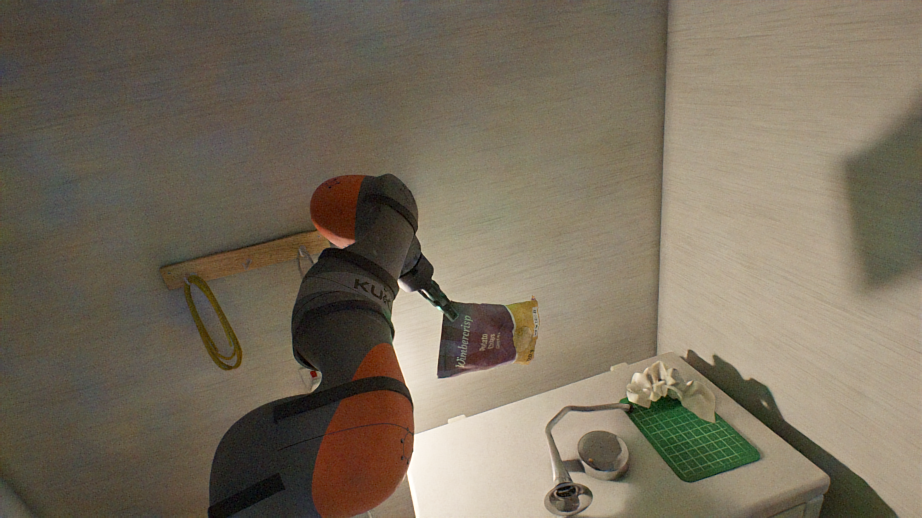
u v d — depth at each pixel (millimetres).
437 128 1160
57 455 1247
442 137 1172
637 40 1202
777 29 923
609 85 1232
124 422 1259
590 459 1109
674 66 1223
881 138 796
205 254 1136
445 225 1271
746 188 1102
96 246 1066
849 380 976
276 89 1033
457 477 1178
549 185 1304
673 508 1007
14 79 908
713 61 1096
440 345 936
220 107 1019
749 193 1097
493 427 1312
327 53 1031
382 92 1093
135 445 1295
